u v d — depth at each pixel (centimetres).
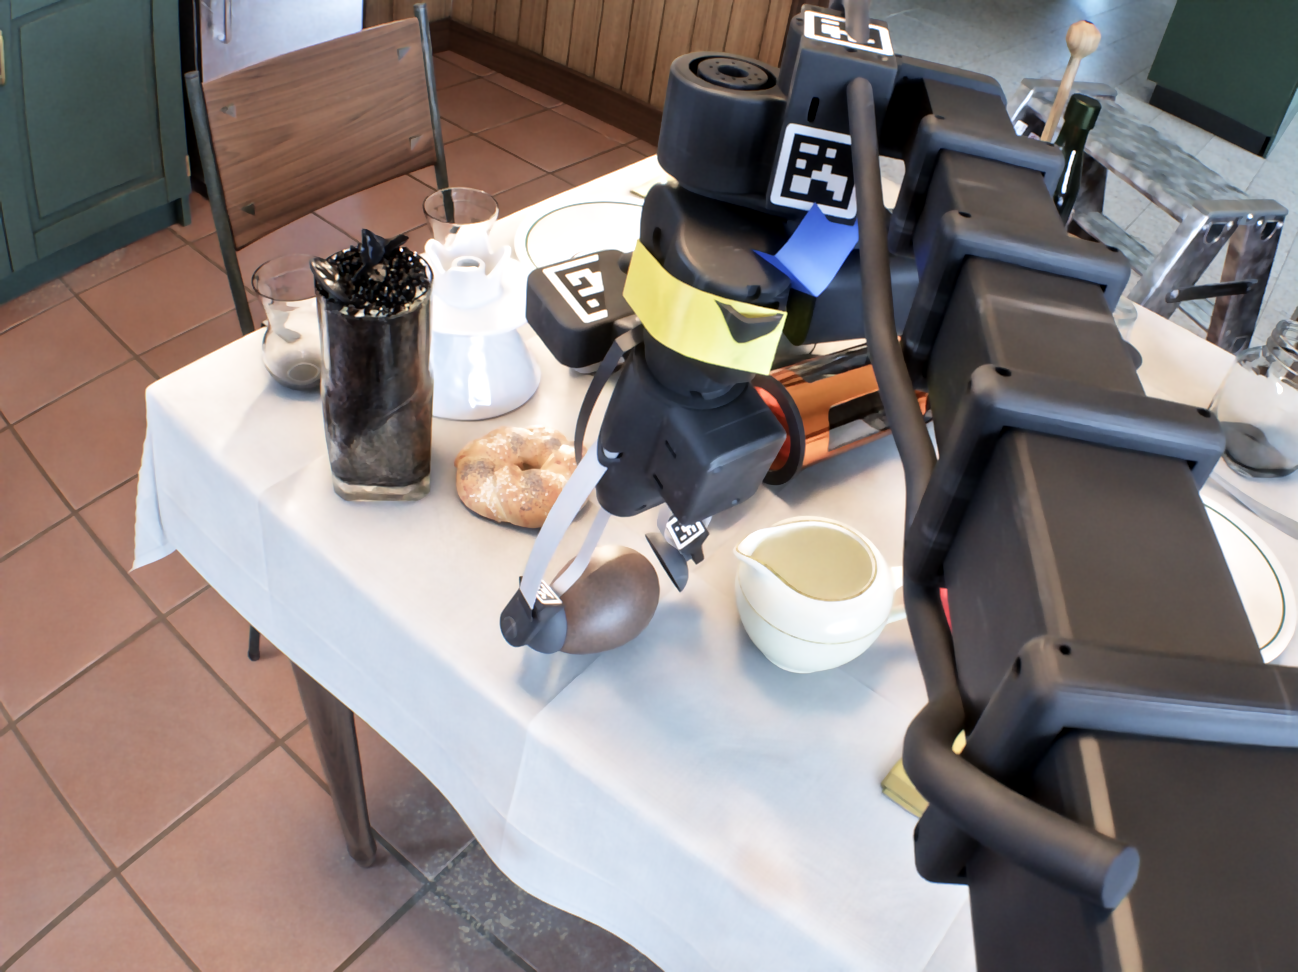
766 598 56.8
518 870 61.5
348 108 111.6
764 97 33.4
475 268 67.7
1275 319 291.1
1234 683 14.3
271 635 71.2
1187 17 401.9
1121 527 17.8
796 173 34.1
